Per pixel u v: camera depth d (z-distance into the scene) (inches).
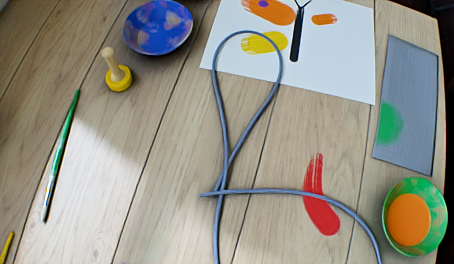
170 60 19.35
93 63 19.30
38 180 16.46
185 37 18.82
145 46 19.55
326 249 15.36
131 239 15.47
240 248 15.41
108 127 17.70
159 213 16.00
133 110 18.10
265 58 19.43
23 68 19.24
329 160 17.12
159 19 20.36
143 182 16.59
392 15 21.21
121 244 15.35
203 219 15.93
